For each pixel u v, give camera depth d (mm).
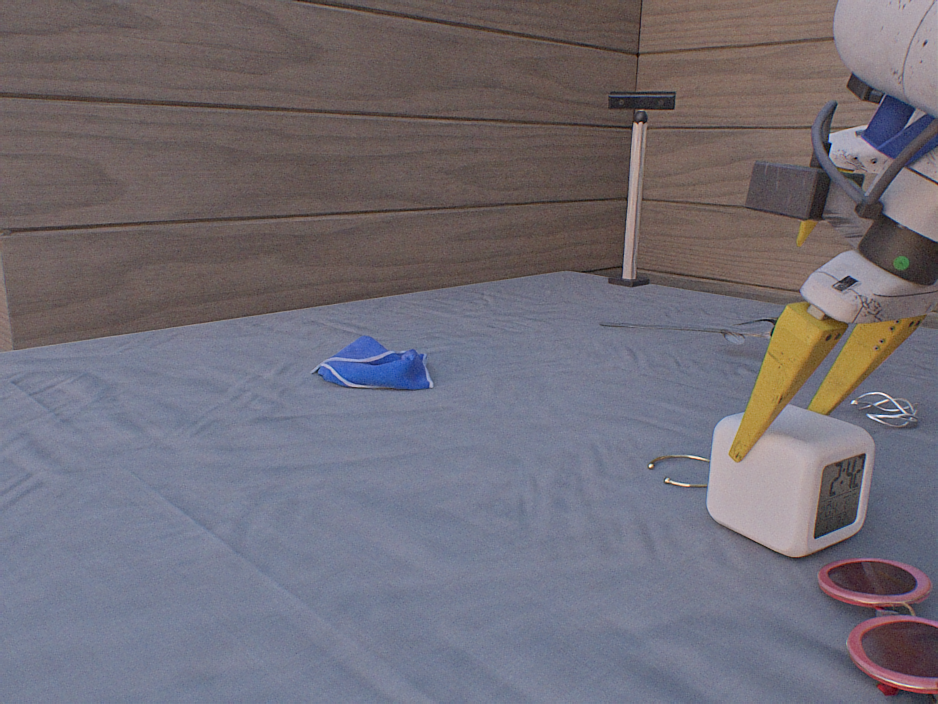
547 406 837
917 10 372
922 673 387
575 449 720
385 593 483
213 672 408
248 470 659
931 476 676
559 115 1736
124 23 1081
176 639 434
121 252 1137
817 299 464
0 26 982
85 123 1071
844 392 569
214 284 1246
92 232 1104
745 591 493
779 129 1681
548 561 524
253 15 1206
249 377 917
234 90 1208
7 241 1033
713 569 519
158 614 457
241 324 1180
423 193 1508
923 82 378
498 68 1582
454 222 1579
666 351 1076
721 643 441
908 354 1087
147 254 1163
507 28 1578
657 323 1247
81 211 1089
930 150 435
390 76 1403
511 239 1705
